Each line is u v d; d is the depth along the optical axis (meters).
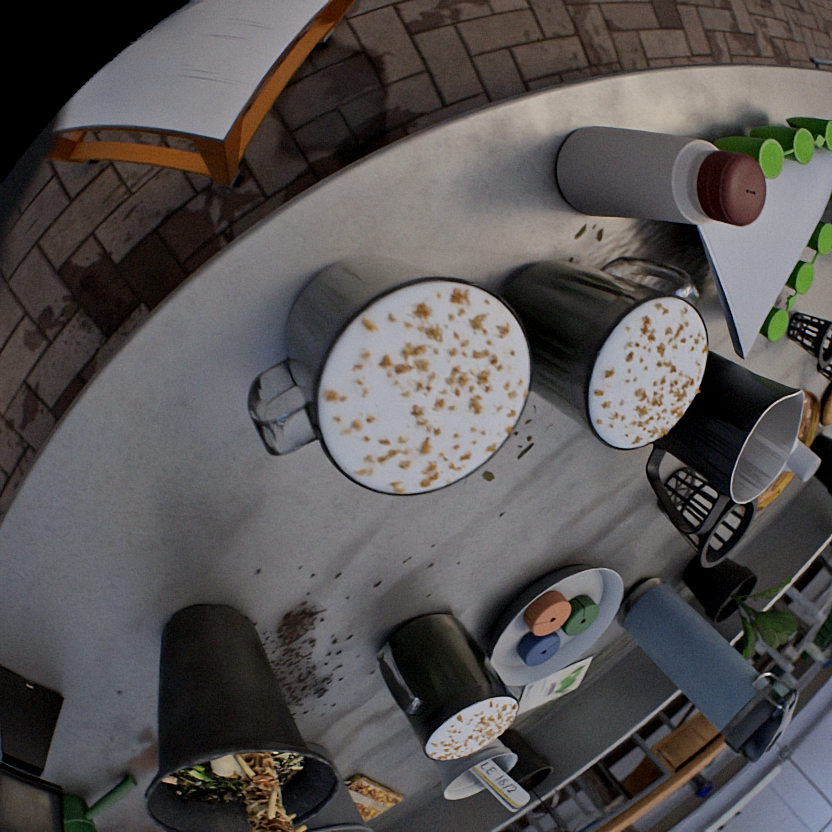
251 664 0.237
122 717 0.253
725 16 0.651
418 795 0.636
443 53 0.586
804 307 0.418
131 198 0.465
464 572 0.382
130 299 0.603
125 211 0.474
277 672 0.328
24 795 0.129
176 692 0.197
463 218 0.204
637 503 0.462
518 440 0.327
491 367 0.160
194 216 0.585
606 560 0.497
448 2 0.474
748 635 0.566
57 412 0.610
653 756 1.741
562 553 0.443
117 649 0.226
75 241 0.431
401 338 0.135
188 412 0.186
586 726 0.677
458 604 0.403
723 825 2.409
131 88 0.102
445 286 0.135
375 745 0.476
